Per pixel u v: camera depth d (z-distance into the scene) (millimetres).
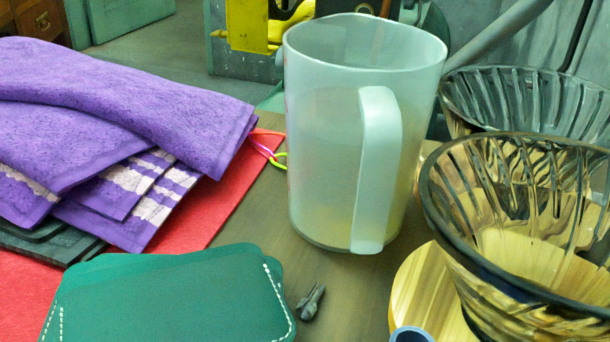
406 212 333
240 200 332
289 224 316
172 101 341
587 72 656
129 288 231
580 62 699
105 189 290
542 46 1000
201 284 237
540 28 1064
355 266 286
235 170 360
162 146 314
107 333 209
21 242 270
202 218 311
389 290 272
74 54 387
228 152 337
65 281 234
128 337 209
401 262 291
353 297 266
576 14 778
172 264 250
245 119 369
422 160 383
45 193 279
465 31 2177
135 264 248
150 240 292
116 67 370
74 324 212
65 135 295
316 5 1073
